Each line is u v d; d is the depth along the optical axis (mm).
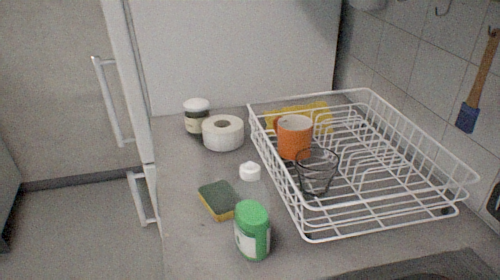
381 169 906
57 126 1962
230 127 970
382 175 887
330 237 701
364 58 1091
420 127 902
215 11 1028
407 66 908
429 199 815
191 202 822
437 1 777
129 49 1037
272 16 1072
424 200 812
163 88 1128
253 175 586
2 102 1824
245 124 1096
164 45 1052
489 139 712
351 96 1207
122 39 1017
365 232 710
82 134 2022
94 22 1703
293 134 854
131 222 1944
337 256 692
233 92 1189
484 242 712
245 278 656
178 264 684
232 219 776
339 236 702
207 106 1007
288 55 1155
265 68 1164
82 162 2125
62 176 2151
